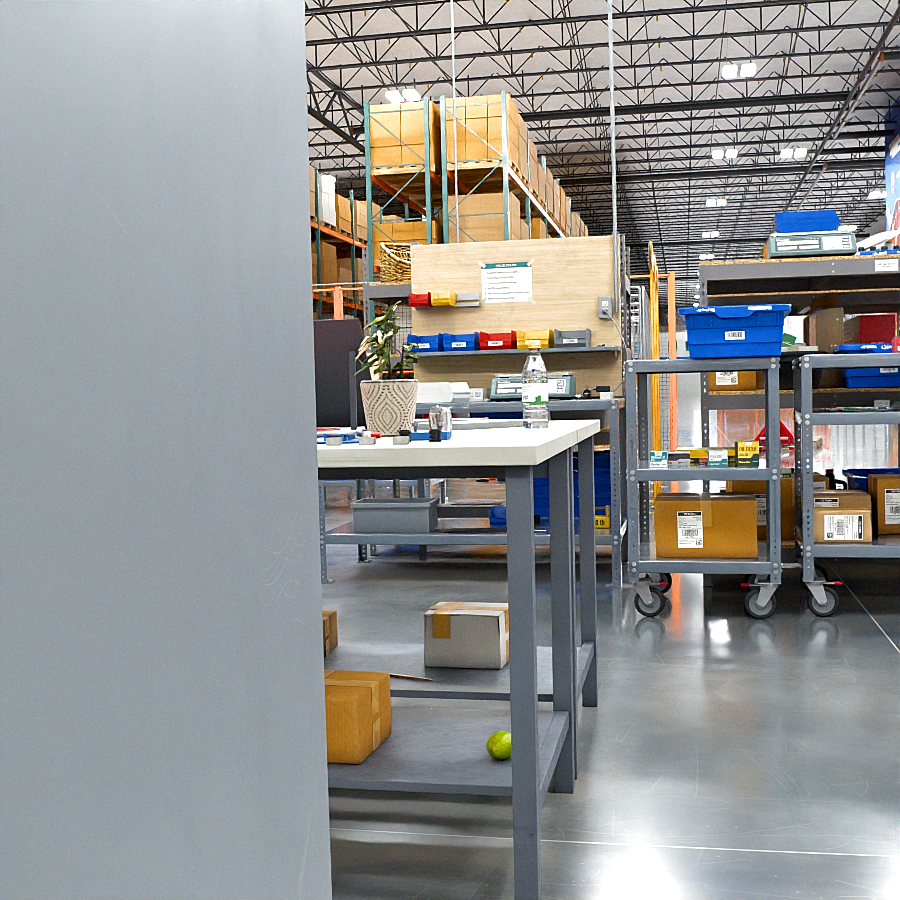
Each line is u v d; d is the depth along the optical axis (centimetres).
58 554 40.8
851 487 572.7
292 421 65.6
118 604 45.1
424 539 569.0
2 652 37.3
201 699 52.7
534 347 280.1
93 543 43.3
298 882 65.2
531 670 203.3
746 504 469.1
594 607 340.9
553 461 265.8
